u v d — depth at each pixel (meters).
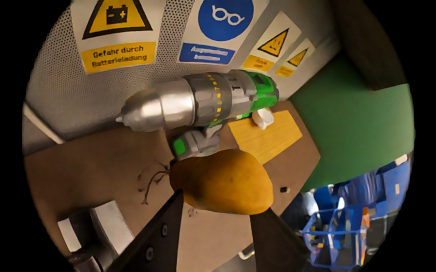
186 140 0.242
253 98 0.134
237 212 0.055
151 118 0.089
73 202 0.127
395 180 0.458
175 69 0.223
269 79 0.168
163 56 0.183
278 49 0.275
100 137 0.219
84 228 0.108
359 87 0.344
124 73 0.168
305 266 0.942
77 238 0.087
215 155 0.075
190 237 0.213
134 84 0.202
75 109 0.149
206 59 0.233
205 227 0.236
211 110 0.114
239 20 0.167
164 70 0.212
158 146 0.278
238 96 0.127
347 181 1.186
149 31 0.128
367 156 0.357
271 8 0.151
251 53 0.262
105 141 0.222
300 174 0.447
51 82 0.073
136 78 0.193
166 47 0.169
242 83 0.127
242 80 0.127
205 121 0.123
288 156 0.459
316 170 0.648
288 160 0.449
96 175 0.183
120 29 0.100
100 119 0.219
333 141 0.533
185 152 0.242
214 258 0.203
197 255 0.196
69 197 0.126
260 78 0.149
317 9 0.150
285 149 0.470
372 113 0.311
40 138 0.104
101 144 0.215
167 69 0.213
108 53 0.119
